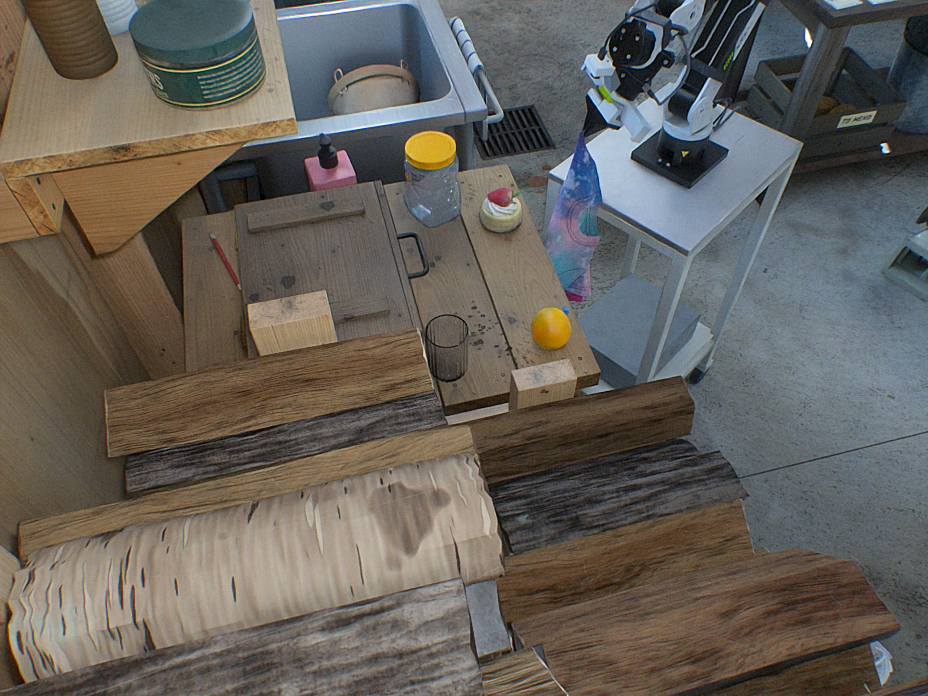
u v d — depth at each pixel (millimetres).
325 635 442
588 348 1215
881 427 2068
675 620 716
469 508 509
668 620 717
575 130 2920
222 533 502
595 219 1445
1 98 873
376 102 1736
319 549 490
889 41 3303
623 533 880
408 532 500
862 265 2454
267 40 778
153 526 518
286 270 1105
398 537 498
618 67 1141
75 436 937
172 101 695
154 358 1284
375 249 1131
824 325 2297
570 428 1014
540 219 2604
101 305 1138
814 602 720
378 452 581
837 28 2108
